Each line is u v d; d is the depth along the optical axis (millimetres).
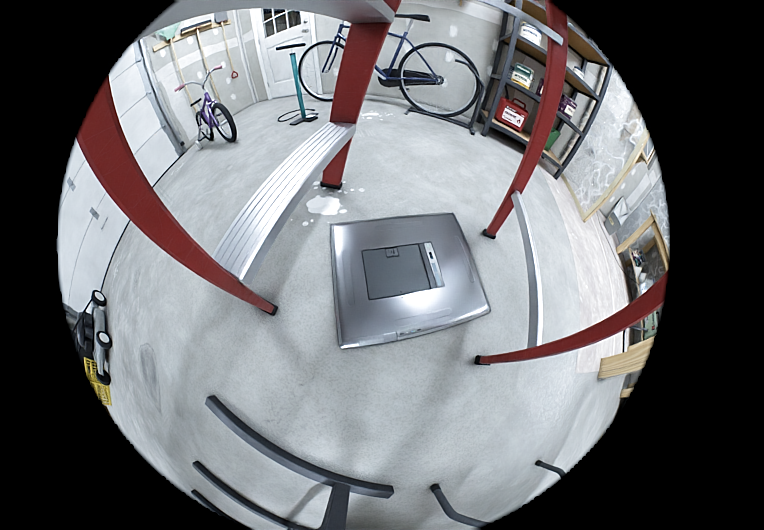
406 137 905
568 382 193
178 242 74
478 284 450
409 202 629
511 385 284
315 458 208
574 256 488
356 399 321
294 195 256
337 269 485
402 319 414
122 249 530
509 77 641
